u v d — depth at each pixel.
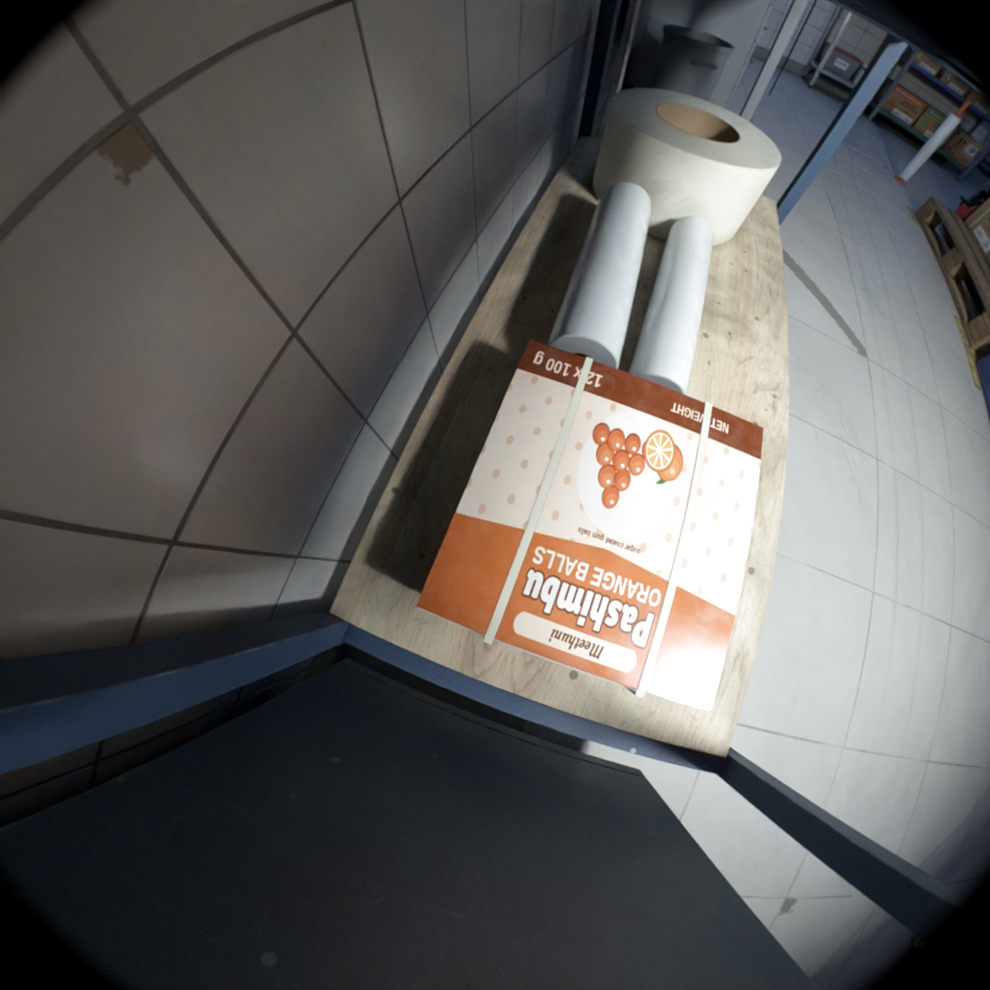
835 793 0.498
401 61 0.200
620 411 0.410
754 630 0.422
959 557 0.634
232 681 0.228
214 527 0.240
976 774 0.451
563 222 0.644
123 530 0.165
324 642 0.384
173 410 0.177
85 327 0.112
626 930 0.159
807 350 0.809
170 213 0.126
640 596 0.349
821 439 0.731
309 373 0.288
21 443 0.099
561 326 0.447
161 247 0.131
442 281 0.468
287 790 0.206
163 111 0.095
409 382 0.500
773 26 1.555
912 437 0.737
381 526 0.467
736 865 0.470
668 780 0.535
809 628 0.607
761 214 0.686
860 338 0.834
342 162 0.212
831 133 0.493
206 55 0.094
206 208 0.143
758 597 0.435
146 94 0.084
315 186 0.203
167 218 0.126
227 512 0.249
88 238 0.097
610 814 0.317
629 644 0.335
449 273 0.478
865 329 0.847
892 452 0.723
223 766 0.196
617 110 0.495
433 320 0.494
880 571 0.634
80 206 0.087
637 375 0.451
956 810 0.430
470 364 0.539
